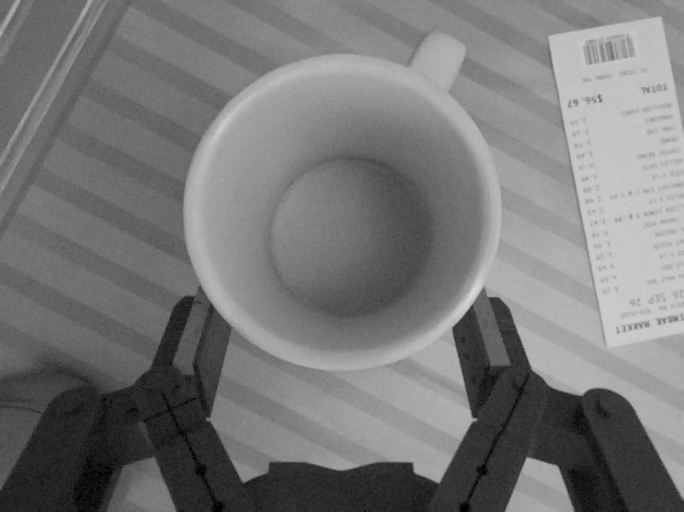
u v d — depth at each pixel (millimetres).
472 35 353
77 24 342
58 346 337
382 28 350
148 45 342
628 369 356
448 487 103
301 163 219
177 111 343
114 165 340
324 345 151
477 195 151
